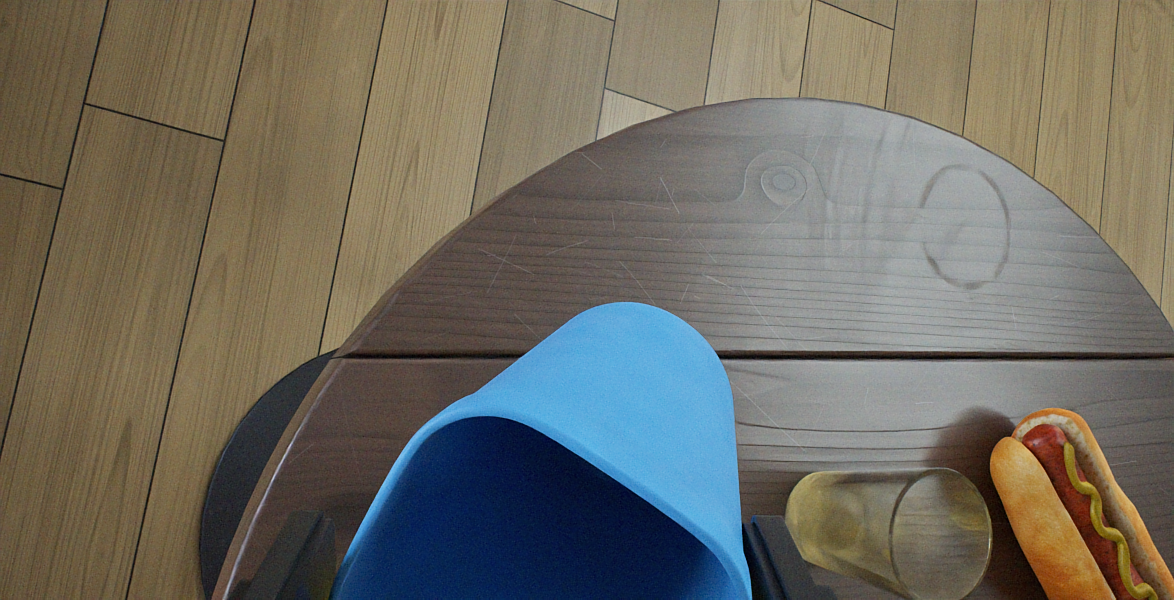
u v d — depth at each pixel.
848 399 0.562
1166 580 0.576
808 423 0.551
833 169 0.571
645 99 1.725
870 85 1.905
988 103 2.010
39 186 1.370
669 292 0.526
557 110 1.662
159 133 1.432
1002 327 0.608
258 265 1.468
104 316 1.387
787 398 0.548
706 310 0.534
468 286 0.486
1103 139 2.120
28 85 1.375
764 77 1.818
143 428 1.395
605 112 1.695
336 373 0.460
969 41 2.004
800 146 0.564
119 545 1.372
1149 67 2.188
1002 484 0.569
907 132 0.592
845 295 0.567
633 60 1.722
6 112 1.362
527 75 1.648
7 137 1.360
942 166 0.600
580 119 1.677
